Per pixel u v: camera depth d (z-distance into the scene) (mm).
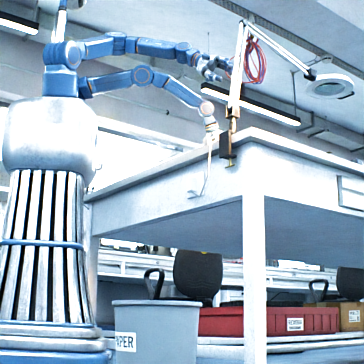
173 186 1965
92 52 2008
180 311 1343
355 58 4057
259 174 1643
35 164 1793
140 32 5199
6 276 1701
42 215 1764
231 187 1699
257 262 1556
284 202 1746
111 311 5036
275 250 2850
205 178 1817
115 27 5103
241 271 5179
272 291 6098
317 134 7323
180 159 1898
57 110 1824
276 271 5496
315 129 7181
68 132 1818
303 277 5751
